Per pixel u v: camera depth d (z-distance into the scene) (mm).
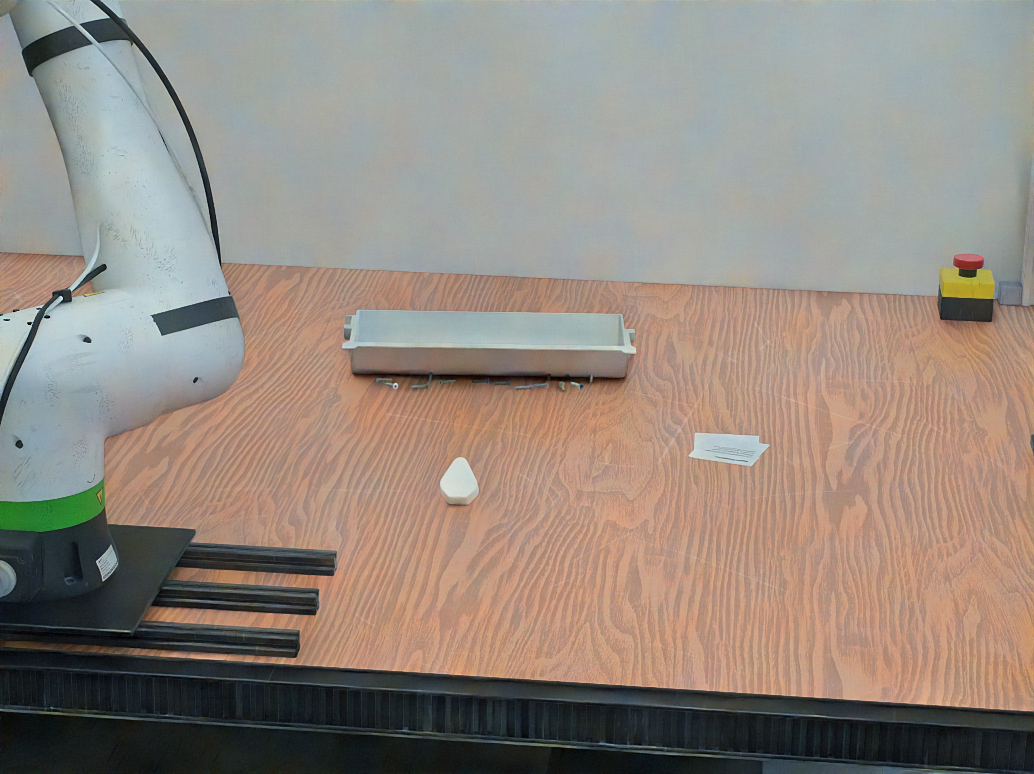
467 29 3300
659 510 2561
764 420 2841
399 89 3336
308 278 3375
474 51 3308
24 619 2202
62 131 2353
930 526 2532
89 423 2233
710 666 2196
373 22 3311
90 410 2229
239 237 3428
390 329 3022
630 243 3370
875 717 2111
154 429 2772
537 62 3304
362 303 3265
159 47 3353
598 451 2730
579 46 3291
